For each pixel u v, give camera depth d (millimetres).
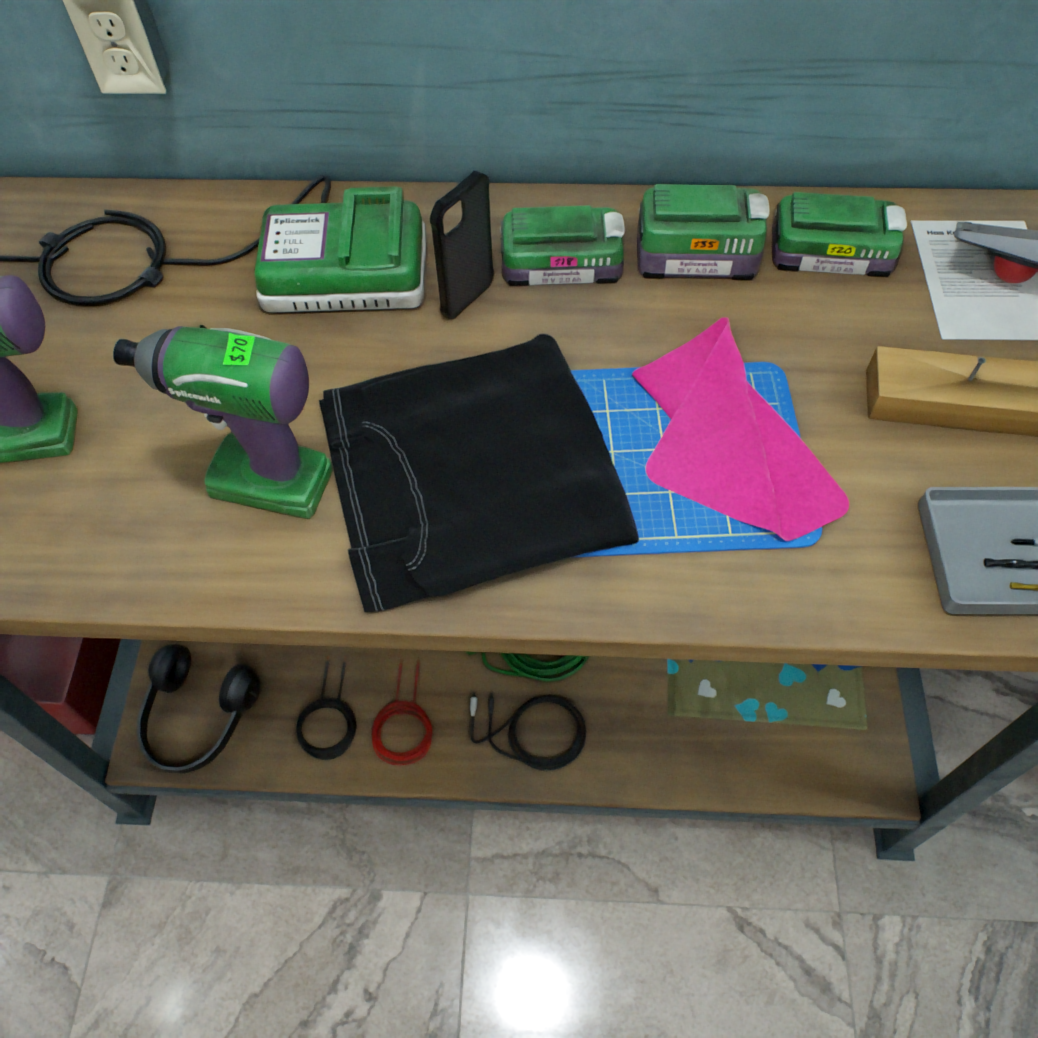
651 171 1151
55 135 1151
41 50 1057
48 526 934
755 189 1150
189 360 781
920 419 961
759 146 1114
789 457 946
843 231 1048
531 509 914
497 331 1046
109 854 1654
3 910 1612
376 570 894
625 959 1548
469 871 1625
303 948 1569
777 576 884
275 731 1541
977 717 1736
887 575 882
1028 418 935
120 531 929
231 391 781
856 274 1075
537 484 929
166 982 1549
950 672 1782
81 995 1542
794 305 1054
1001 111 1060
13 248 1133
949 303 1049
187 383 788
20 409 932
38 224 1153
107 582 900
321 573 899
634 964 1544
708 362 1006
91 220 1140
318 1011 1521
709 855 1627
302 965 1556
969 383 945
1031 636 847
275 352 779
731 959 1544
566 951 1556
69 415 983
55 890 1626
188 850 1654
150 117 1122
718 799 1467
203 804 1694
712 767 1492
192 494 948
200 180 1185
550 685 1568
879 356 965
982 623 855
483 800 1486
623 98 1070
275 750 1525
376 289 1038
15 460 973
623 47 1019
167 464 968
